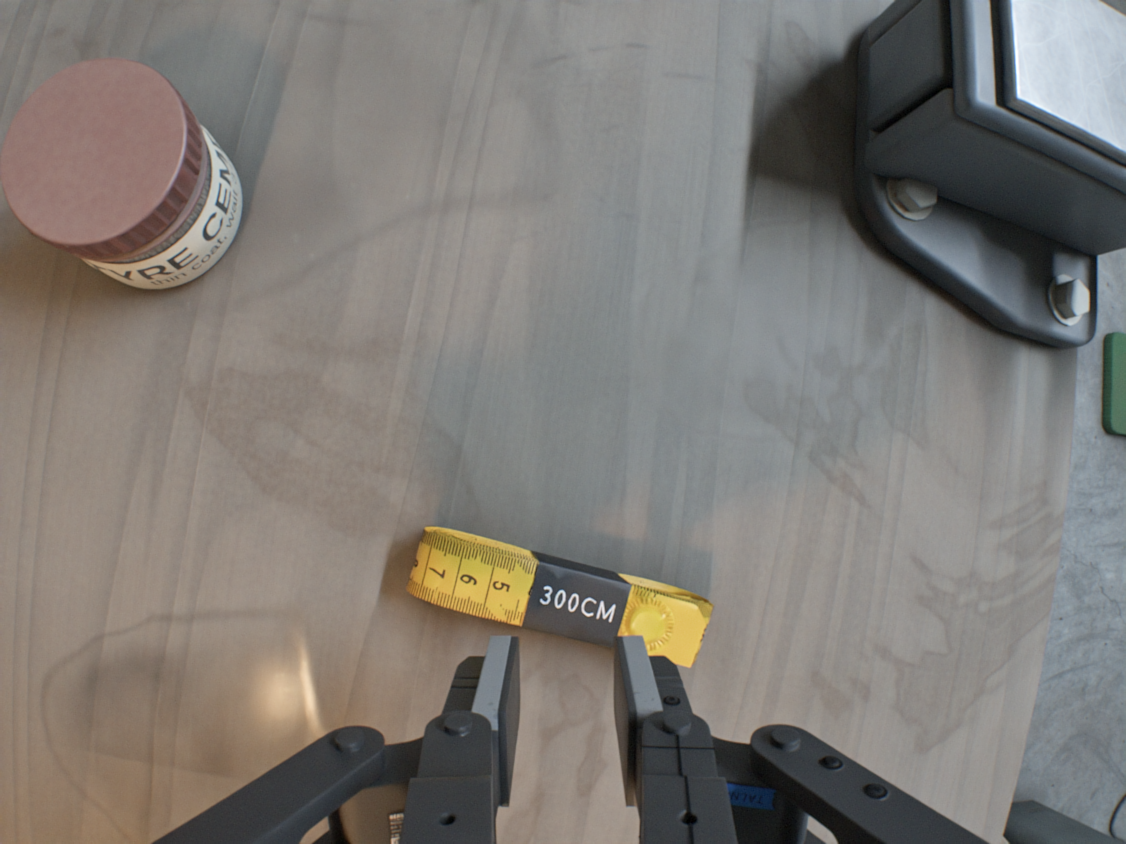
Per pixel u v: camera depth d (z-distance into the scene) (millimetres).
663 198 226
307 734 202
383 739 107
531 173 218
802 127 236
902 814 84
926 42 186
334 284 207
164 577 196
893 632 239
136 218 147
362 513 207
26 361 189
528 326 217
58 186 143
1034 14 167
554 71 220
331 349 206
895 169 216
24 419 188
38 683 187
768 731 108
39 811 185
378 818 102
